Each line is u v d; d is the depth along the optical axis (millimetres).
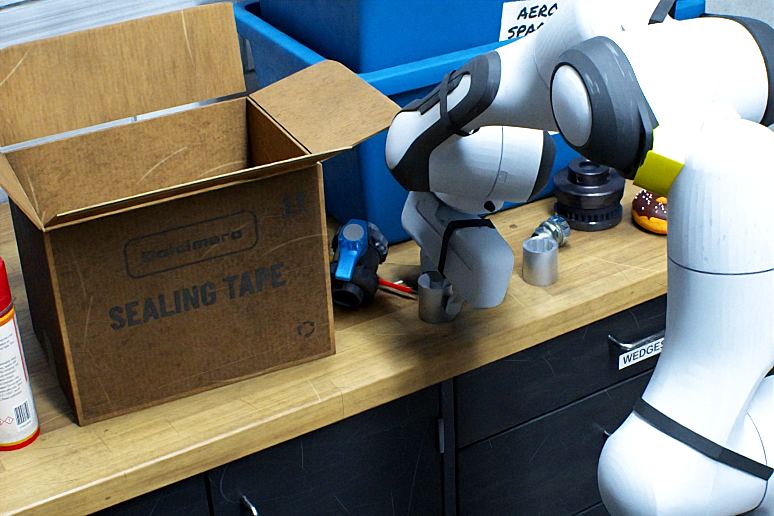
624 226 1929
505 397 1783
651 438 1147
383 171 1831
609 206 1912
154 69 1684
